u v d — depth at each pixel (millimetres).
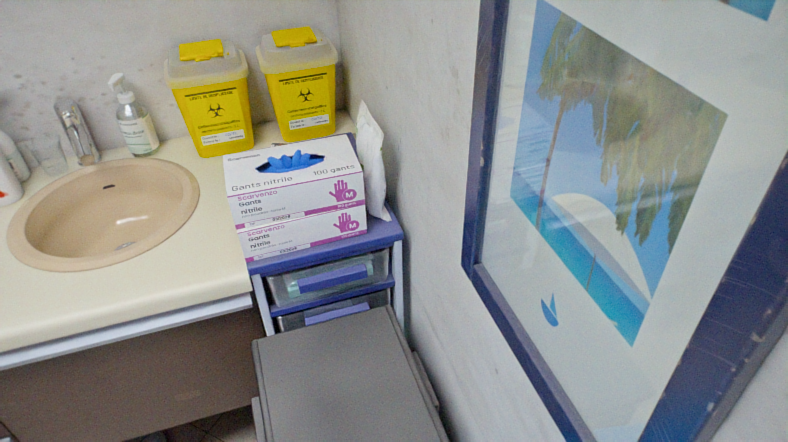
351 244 1004
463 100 669
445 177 795
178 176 1189
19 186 1146
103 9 1111
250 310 1050
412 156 934
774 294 281
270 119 1374
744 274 296
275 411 913
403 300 1263
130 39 1161
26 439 1074
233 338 1082
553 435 633
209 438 1610
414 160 927
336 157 963
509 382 730
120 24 1138
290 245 981
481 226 666
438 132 781
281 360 990
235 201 894
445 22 669
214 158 1252
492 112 566
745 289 298
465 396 947
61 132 1234
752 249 288
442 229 863
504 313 642
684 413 369
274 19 1228
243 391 1193
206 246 1026
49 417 1057
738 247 297
